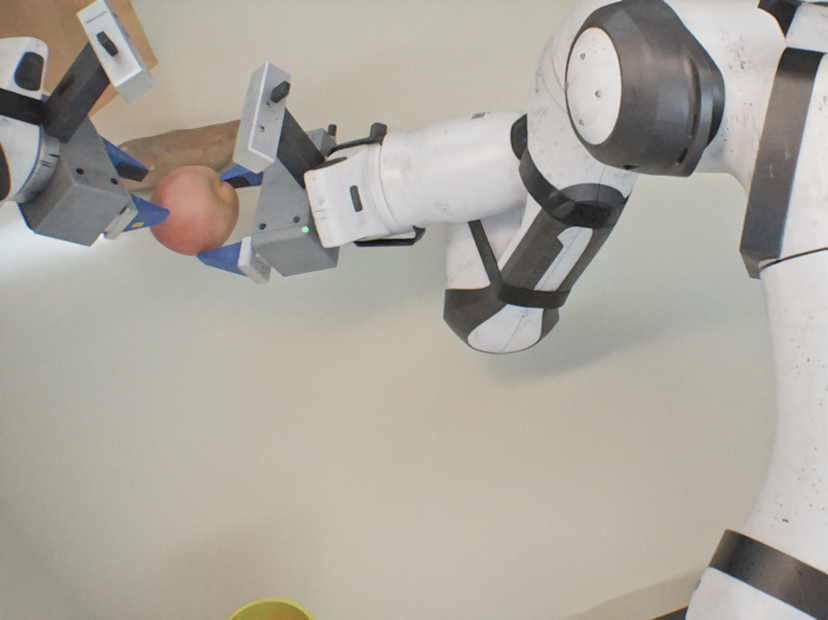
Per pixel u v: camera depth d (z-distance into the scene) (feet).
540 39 4.634
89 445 3.631
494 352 3.550
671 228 4.100
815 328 2.050
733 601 1.949
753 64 2.299
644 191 4.195
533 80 3.035
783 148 2.111
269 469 3.583
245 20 4.707
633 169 2.387
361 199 3.347
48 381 3.762
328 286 3.969
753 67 2.292
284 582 3.378
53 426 3.669
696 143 2.253
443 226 4.111
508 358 3.804
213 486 3.551
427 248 4.057
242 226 4.116
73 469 3.584
